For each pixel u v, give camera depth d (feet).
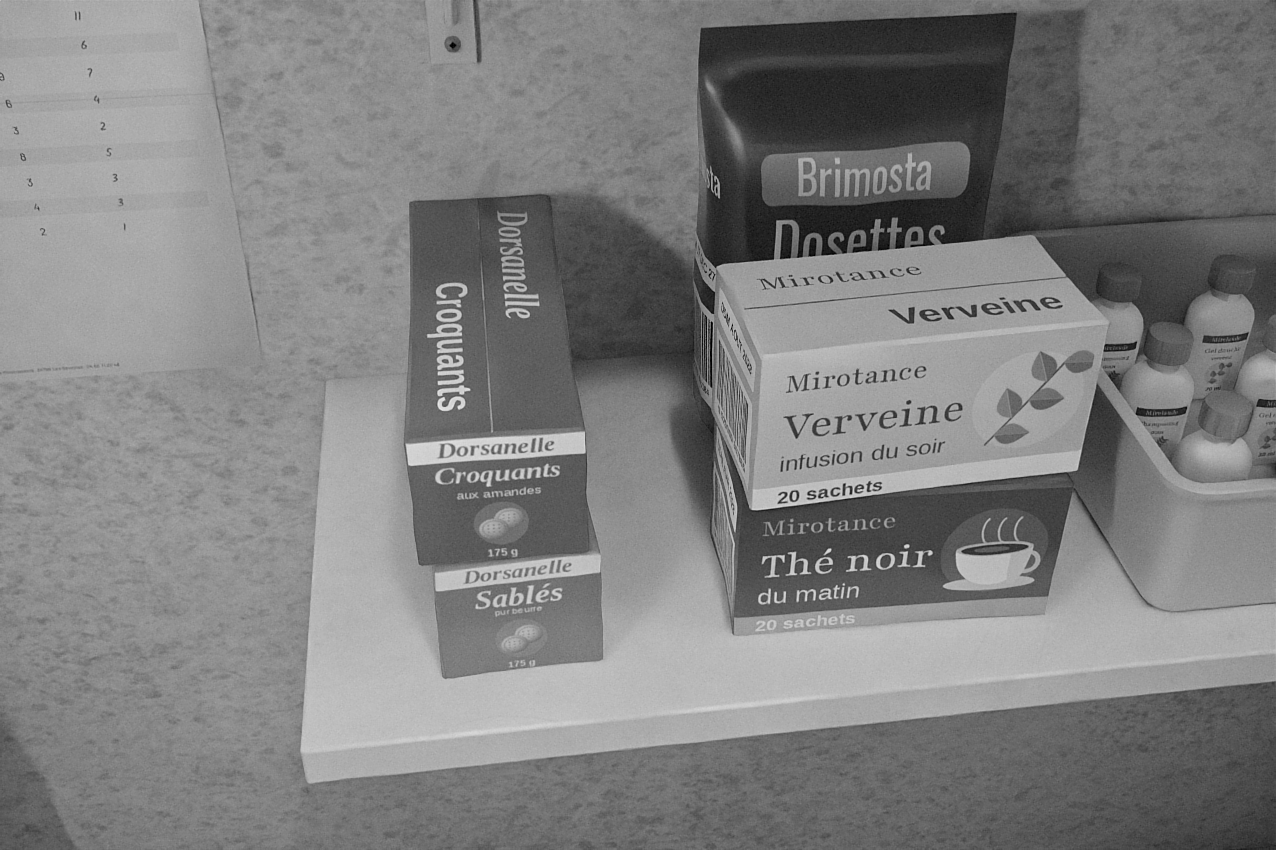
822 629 2.007
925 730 3.276
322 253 2.372
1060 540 1.951
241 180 2.279
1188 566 1.965
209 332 2.422
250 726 2.966
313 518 2.682
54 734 2.901
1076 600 2.058
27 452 2.511
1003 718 3.290
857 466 1.829
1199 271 2.508
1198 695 3.341
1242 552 1.962
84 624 2.750
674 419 2.411
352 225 2.351
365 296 2.429
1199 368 2.399
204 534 2.668
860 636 1.996
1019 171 2.471
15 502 2.567
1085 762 3.424
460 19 2.163
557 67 2.246
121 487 2.581
